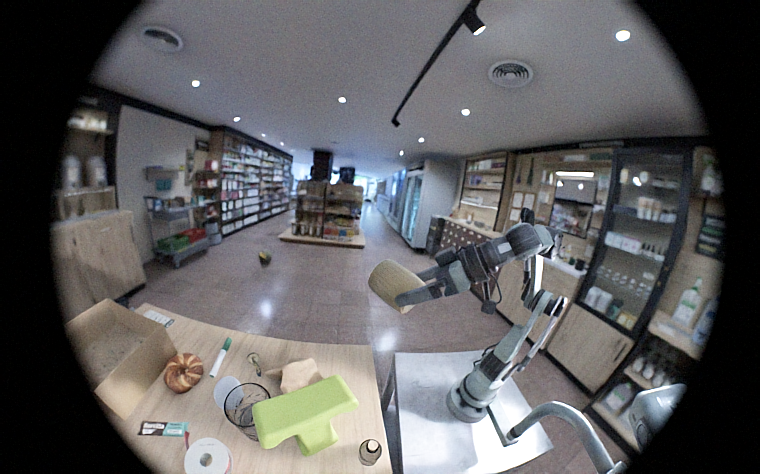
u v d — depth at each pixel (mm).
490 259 204
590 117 828
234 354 334
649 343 428
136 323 204
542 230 210
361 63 1035
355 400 198
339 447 202
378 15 582
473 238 2503
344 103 1777
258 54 812
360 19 613
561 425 531
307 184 3676
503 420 267
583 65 465
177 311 993
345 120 2350
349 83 1338
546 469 312
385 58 959
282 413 148
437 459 234
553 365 1056
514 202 2228
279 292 1794
